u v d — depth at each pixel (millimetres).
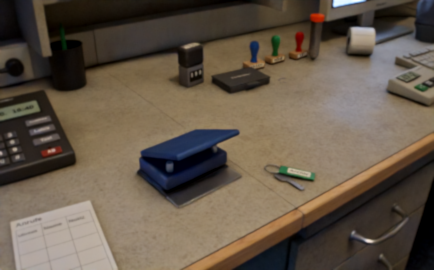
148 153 595
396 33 1284
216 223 542
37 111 711
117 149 701
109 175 635
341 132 754
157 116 807
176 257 490
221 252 497
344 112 825
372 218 754
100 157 679
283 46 1194
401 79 892
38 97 745
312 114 817
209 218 550
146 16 1125
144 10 1132
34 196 588
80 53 899
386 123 785
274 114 816
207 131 633
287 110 831
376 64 1070
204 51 1151
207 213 559
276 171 646
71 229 523
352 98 883
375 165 661
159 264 480
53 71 896
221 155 630
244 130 759
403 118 803
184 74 919
